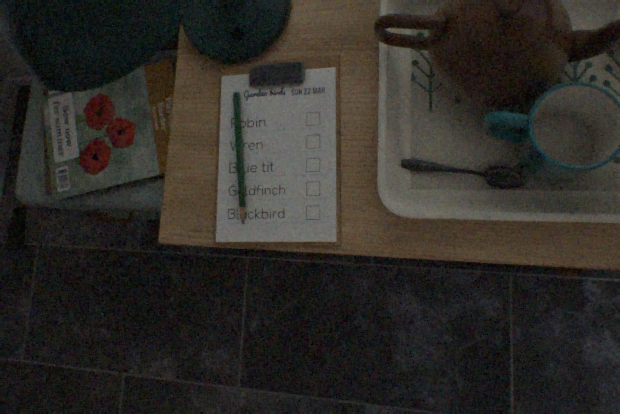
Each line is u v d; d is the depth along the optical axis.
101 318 1.359
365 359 1.189
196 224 0.657
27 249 1.449
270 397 1.223
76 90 0.312
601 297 1.101
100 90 1.019
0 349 1.412
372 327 1.198
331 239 0.608
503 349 1.127
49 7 0.279
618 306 1.091
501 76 0.511
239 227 0.637
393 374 1.170
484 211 0.550
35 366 1.379
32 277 1.429
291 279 1.262
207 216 0.656
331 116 0.635
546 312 1.120
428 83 0.617
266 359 1.241
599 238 0.548
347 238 0.610
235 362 1.257
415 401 1.149
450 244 0.582
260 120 0.656
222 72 0.683
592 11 0.588
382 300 1.204
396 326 1.186
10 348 1.405
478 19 0.501
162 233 0.666
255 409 1.226
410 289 1.194
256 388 1.234
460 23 0.514
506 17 0.489
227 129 0.664
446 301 1.171
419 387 1.152
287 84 0.656
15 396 1.376
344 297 1.225
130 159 0.982
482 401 1.118
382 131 0.590
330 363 1.205
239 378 1.249
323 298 1.236
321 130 0.634
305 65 0.657
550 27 0.495
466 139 0.595
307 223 0.618
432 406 1.139
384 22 0.545
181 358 1.290
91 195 1.010
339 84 0.643
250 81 0.662
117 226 1.397
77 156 1.011
